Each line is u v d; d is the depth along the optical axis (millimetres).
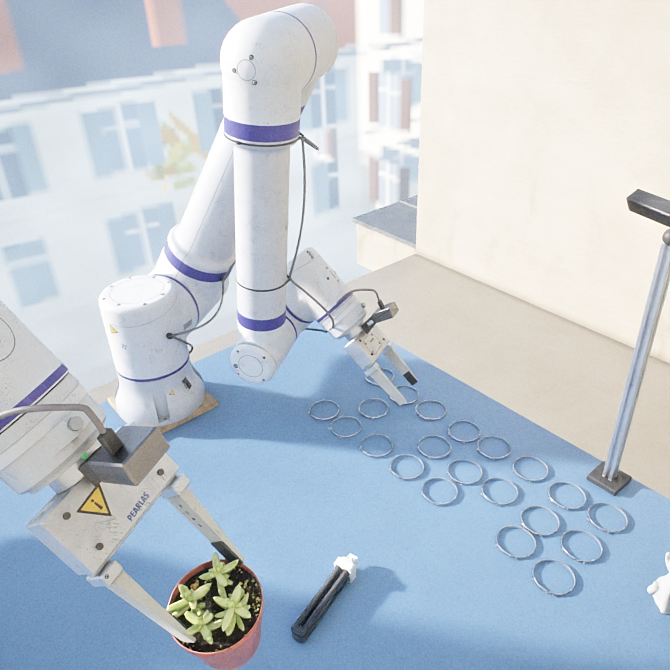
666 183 2569
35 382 494
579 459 1272
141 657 953
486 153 3215
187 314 1369
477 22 2981
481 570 1061
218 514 1184
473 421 1381
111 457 474
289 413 1426
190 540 1135
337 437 1353
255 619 583
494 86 3035
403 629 976
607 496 1187
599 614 986
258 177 1079
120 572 529
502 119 3067
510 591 1025
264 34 959
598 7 2527
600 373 2803
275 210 1121
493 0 2875
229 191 1255
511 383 2765
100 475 485
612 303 2962
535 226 3143
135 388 1349
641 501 1174
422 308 3338
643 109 2534
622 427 1139
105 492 539
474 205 3401
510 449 1295
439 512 1169
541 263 3196
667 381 2737
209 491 1234
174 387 1370
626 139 2631
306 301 1356
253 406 1452
